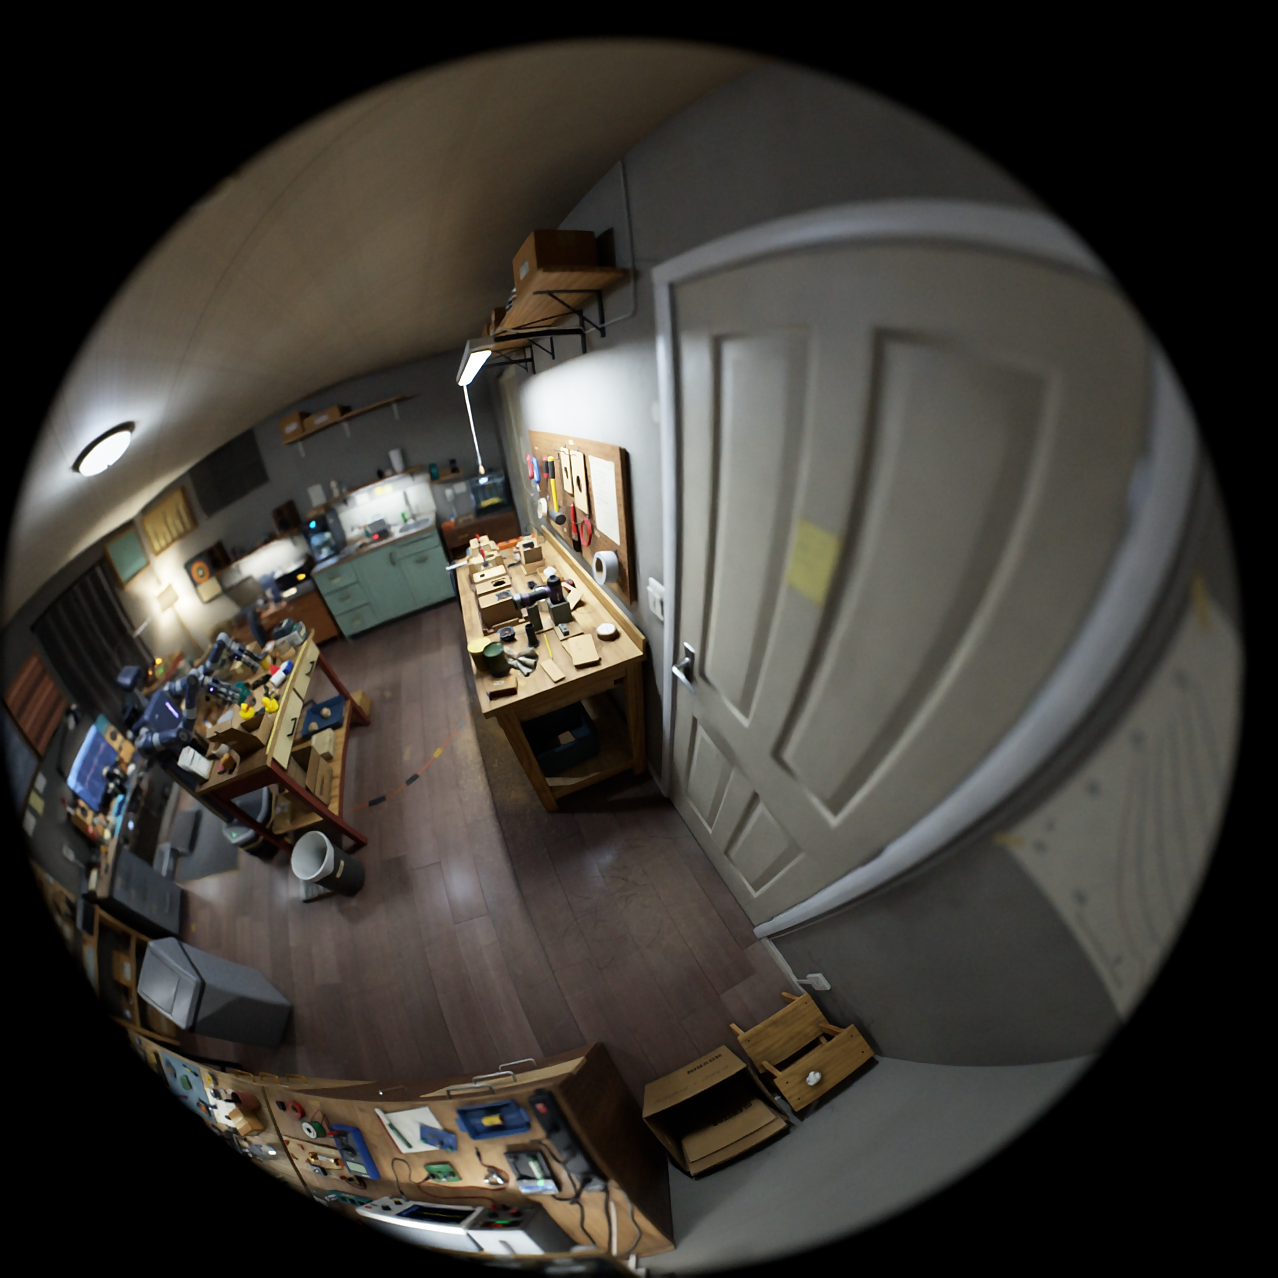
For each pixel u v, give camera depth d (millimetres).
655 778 1848
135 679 694
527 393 1632
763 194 206
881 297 213
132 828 713
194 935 775
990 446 208
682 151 205
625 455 952
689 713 1195
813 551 513
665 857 1549
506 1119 321
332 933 1156
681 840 1607
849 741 568
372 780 1918
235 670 1374
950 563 313
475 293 1148
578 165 310
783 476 513
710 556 795
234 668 1366
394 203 278
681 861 1526
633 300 586
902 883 477
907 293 183
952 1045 263
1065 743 197
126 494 742
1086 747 168
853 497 409
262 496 2221
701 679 1038
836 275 238
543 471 1766
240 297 276
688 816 1587
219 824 1493
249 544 2373
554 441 1420
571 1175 204
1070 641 184
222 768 945
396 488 2945
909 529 351
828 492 443
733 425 558
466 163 220
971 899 325
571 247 529
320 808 1309
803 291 292
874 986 558
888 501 363
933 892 405
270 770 1057
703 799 1347
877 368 284
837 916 689
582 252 548
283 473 2237
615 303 653
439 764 2016
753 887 1158
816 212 175
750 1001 992
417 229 441
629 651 1344
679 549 893
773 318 361
